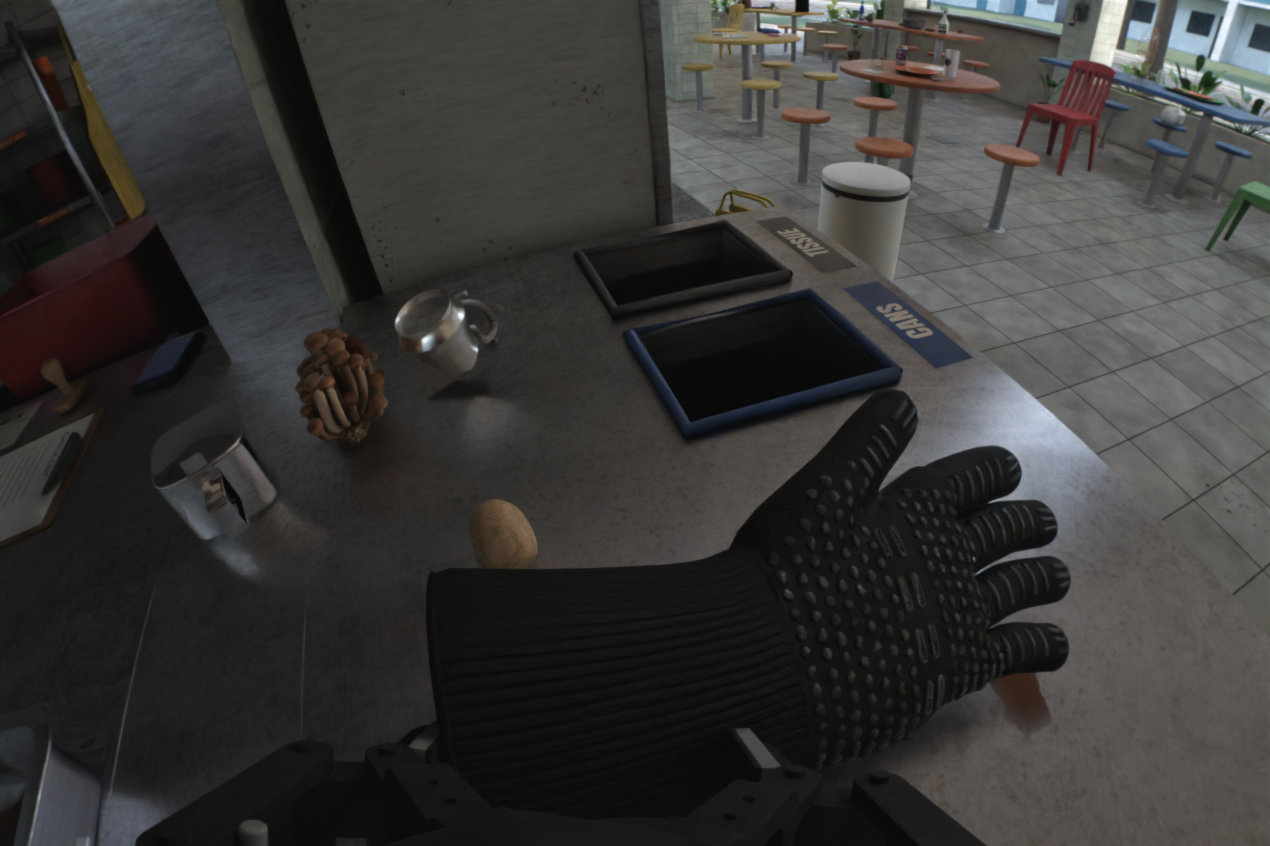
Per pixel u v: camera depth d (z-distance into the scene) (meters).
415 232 0.689
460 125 0.613
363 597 0.376
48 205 1.802
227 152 0.482
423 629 0.355
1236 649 0.258
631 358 0.534
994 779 0.247
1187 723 0.238
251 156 0.494
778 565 0.194
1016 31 4.661
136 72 0.396
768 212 0.757
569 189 0.709
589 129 0.660
